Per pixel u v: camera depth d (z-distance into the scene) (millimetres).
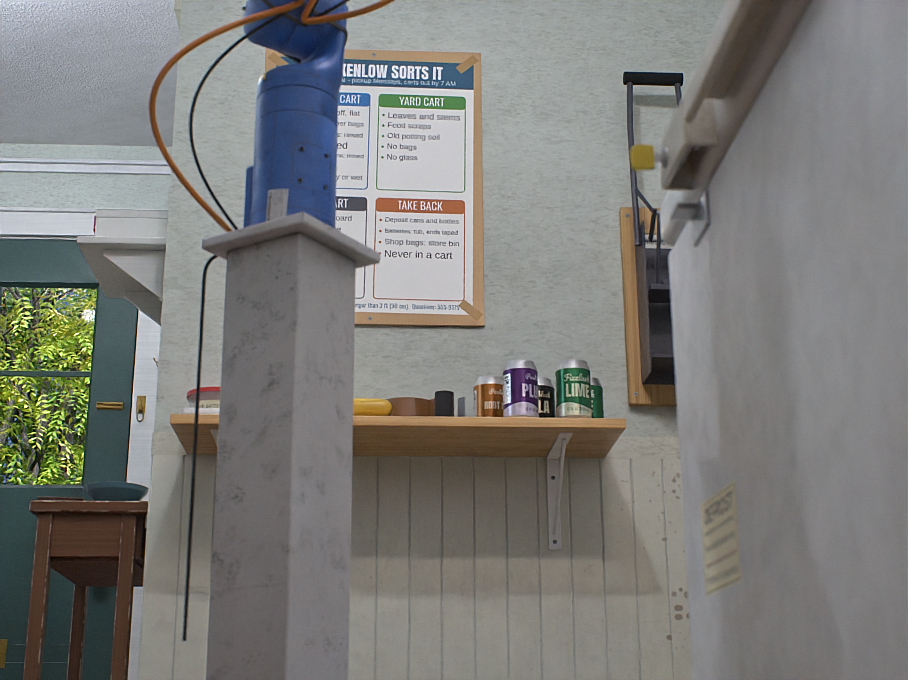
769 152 939
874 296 738
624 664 2558
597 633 2574
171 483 2615
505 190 2848
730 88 1030
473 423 2442
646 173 2879
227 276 1456
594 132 2902
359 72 2903
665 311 2758
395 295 2752
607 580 2606
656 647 2572
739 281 1012
